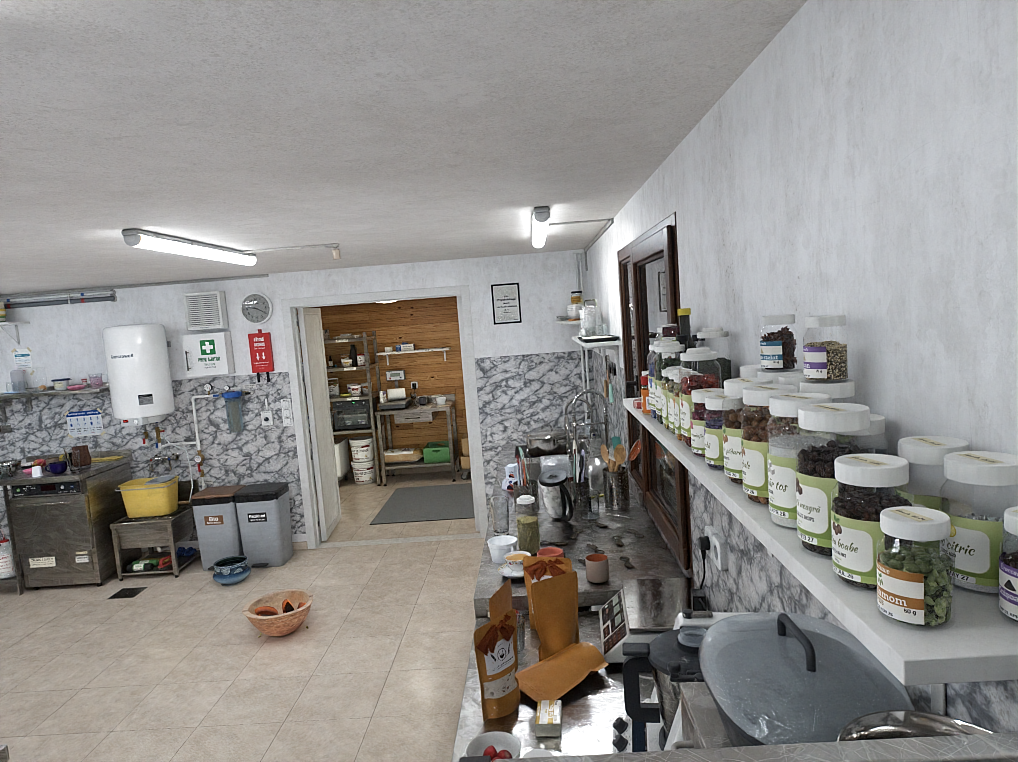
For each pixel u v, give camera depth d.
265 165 1.933
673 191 2.179
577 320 4.950
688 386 1.362
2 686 3.831
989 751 0.465
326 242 3.799
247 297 5.584
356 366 7.790
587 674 1.858
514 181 2.444
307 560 5.533
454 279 5.549
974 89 0.721
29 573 5.249
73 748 3.189
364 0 0.992
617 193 2.876
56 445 5.782
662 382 1.639
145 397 5.285
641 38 1.213
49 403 5.747
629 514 3.132
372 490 7.691
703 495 2.058
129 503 5.386
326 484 6.162
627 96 1.545
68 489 5.159
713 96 1.594
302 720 3.278
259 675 3.738
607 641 2.002
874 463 0.676
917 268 0.849
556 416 5.640
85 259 3.750
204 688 3.644
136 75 1.208
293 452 5.732
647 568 2.479
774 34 1.241
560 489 3.050
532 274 5.528
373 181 2.262
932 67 0.790
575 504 3.342
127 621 4.593
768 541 0.862
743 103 1.452
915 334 0.864
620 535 2.856
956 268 0.772
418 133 1.721
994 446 0.729
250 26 1.049
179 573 5.453
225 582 5.043
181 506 5.719
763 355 1.177
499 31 1.137
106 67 1.163
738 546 1.722
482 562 2.663
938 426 0.829
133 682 3.765
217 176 2.023
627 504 3.232
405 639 4.032
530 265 5.521
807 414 0.766
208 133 1.587
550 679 1.842
